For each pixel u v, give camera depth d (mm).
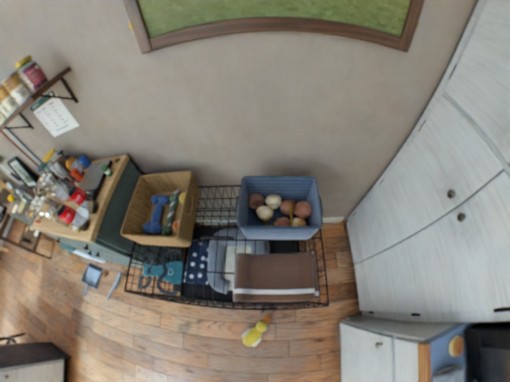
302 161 820
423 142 514
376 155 760
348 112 576
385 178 801
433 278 443
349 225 1259
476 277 265
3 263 1086
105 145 672
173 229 729
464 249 329
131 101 508
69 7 168
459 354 203
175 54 396
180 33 331
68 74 339
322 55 411
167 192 900
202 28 328
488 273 227
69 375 614
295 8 295
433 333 311
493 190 238
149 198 850
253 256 694
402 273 631
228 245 1262
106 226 590
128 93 478
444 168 424
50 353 587
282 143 726
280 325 1052
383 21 281
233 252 1252
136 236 622
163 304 1129
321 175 910
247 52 413
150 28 306
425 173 521
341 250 1311
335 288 1162
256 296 612
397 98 492
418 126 544
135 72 419
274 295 611
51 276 1139
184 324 1055
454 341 232
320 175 910
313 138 697
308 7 290
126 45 335
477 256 276
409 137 610
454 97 324
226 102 558
